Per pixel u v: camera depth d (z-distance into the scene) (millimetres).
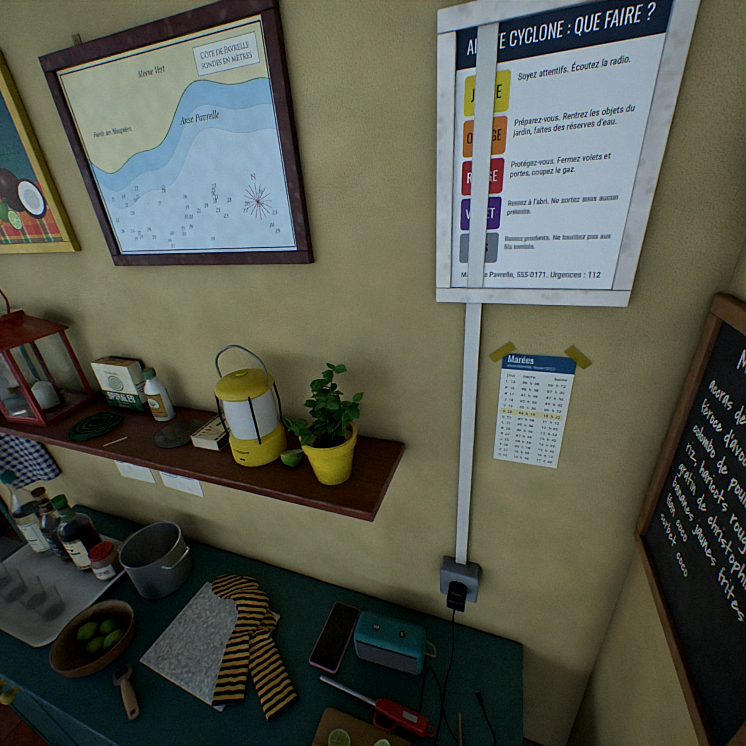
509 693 789
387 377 677
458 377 628
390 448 714
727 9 358
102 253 786
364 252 589
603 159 433
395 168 520
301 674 847
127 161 655
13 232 841
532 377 583
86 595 1057
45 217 785
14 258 893
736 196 414
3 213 824
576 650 822
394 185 530
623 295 479
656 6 368
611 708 696
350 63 484
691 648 439
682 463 501
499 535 752
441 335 606
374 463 678
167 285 763
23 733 1474
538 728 1007
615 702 679
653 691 540
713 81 382
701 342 467
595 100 413
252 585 1034
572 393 574
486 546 778
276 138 550
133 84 589
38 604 1042
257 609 969
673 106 389
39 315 960
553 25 398
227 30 509
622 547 665
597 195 449
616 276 473
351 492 616
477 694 786
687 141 408
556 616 797
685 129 404
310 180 568
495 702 777
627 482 607
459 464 695
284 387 776
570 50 402
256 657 875
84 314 895
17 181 767
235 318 739
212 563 1125
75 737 995
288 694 808
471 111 455
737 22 360
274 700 800
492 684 805
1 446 1232
